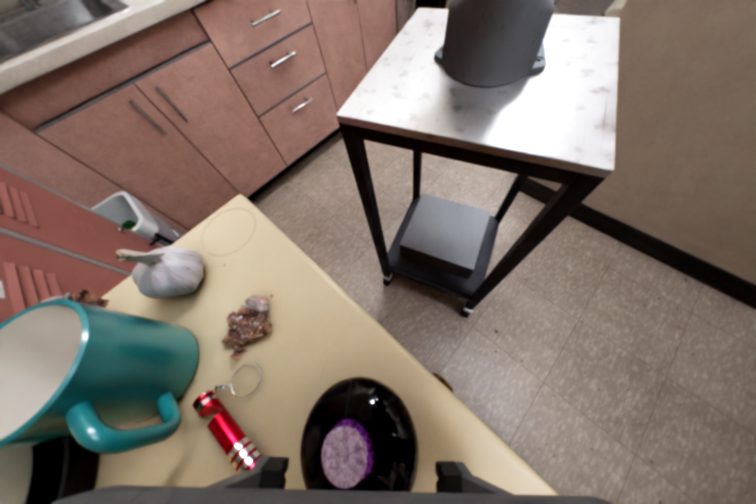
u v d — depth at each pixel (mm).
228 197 1326
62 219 550
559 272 1120
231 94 1070
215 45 941
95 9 936
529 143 332
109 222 710
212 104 1039
